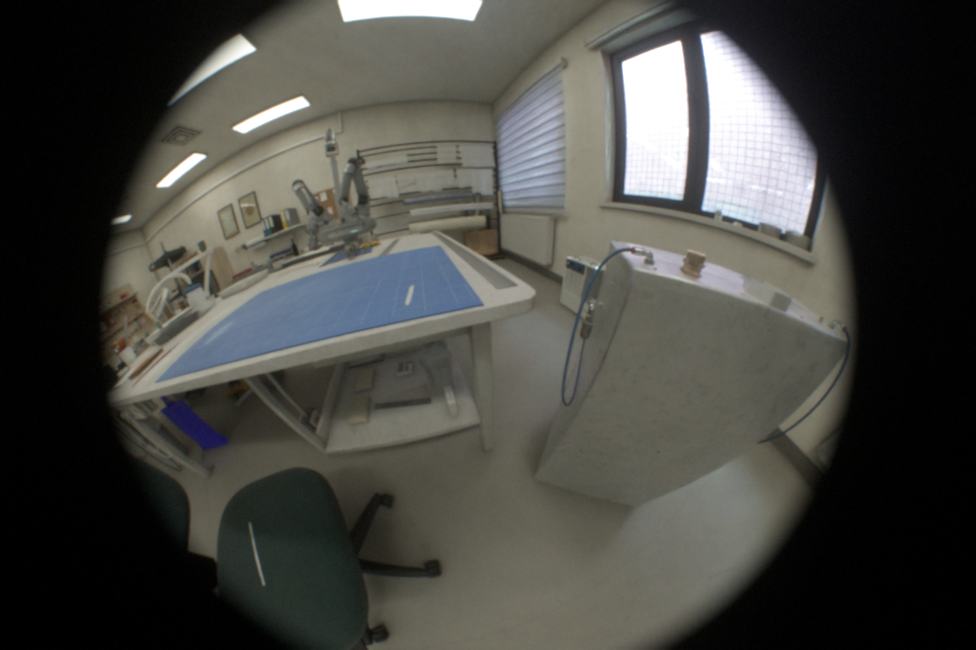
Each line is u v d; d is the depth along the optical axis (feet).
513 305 0.944
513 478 2.066
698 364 0.550
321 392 3.323
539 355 4.067
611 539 1.170
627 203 4.014
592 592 0.719
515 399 3.175
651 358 0.672
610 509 1.478
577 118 3.779
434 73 4.349
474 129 7.984
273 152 4.827
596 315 1.304
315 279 1.792
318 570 0.408
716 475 1.200
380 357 2.733
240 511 0.478
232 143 2.953
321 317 0.932
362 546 1.229
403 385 2.266
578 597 0.714
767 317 0.290
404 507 1.741
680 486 0.905
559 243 6.868
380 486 1.945
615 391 0.850
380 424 1.788
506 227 9.830
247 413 2.526
